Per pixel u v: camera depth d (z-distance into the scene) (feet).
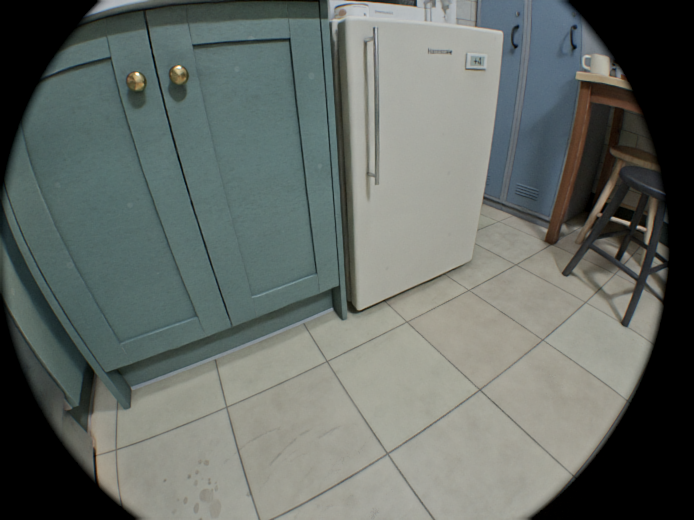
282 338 3.071
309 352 2.887
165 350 2.344
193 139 1.830
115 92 1.532
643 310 2.836
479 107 2.761
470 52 2.440
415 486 1.793
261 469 1.958
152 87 1.598
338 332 3.091
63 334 2.030
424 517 1.616
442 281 3.710
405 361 2.711
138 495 1.737
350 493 1.792
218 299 2.392
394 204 2.750
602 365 2.370
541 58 3.870
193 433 2.203
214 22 1.603
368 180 2.495
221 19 1.613
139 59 1.503
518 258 4.013
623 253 3.496
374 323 3.166
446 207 3.124
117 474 1.856
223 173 2.034
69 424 1.729
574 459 1.723
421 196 2.876
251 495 1.801
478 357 2.667
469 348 2.770
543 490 1.599
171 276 2.151
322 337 3.046
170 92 1.656
